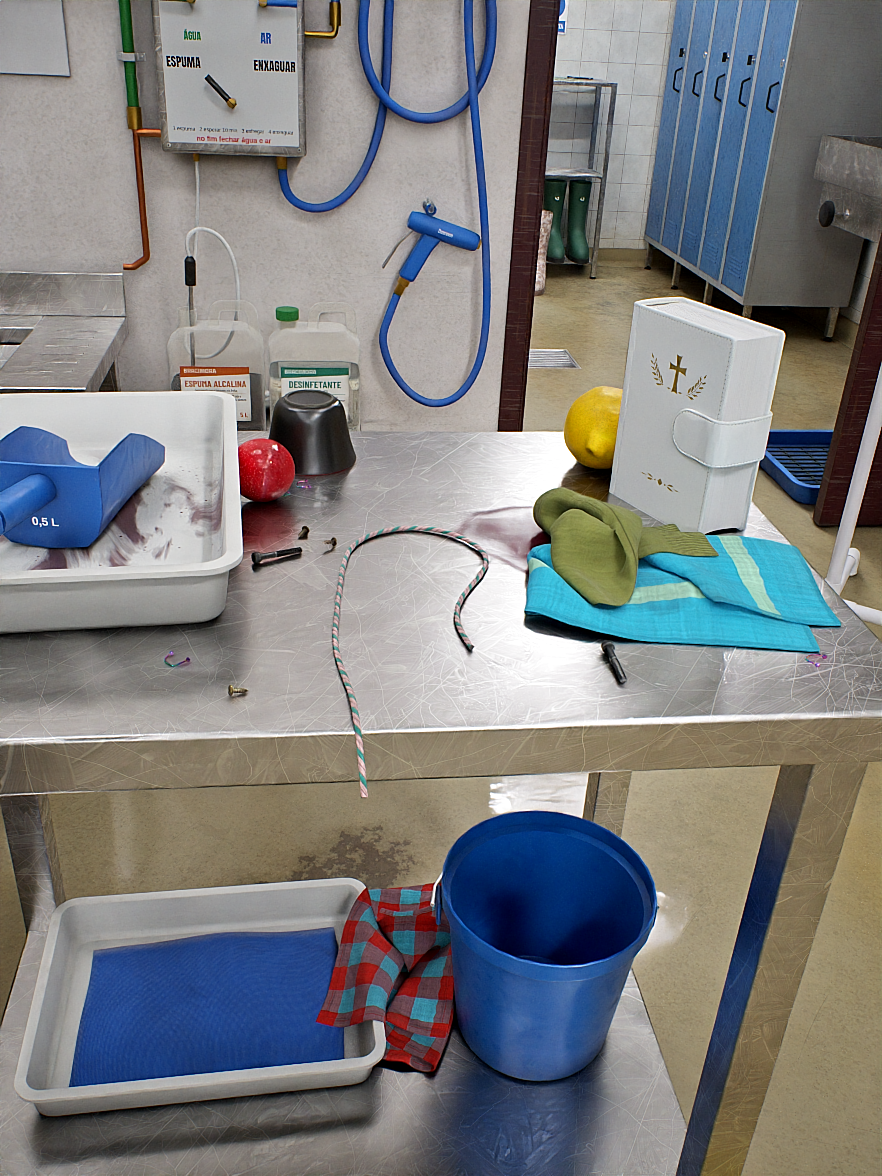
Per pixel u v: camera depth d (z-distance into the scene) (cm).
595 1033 106.2
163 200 218.5
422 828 177.9
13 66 202.8
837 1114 134.3
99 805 179.2
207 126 201.4
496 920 119.0
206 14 192.3
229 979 117.2
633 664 68.1
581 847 114.8
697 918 162.8
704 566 77.7
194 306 229.7
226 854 170.3
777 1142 130.5
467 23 203.5
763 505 307.2
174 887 163.4
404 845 174.1
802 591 77.2
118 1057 107.9
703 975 153.0
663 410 84.9
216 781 61.0
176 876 165.5
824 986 152.3
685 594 74.1
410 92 214.0
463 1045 111.7
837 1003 149.7
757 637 71.5
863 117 429.7
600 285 558.0
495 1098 106.4
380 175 221.1
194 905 122.5
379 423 247.9
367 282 231.6
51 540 77.4
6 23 199.3
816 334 487.5
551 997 99.6
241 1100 104.9
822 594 78.0
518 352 242.8
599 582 75.7
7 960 149.5
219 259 225.5
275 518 85.1
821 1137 131.4
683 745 63.9
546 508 81.9
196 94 198.5
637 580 76.2
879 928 162.8
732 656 69.6
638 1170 100.4
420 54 210.9
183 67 196.0
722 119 481.5
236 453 83.8
